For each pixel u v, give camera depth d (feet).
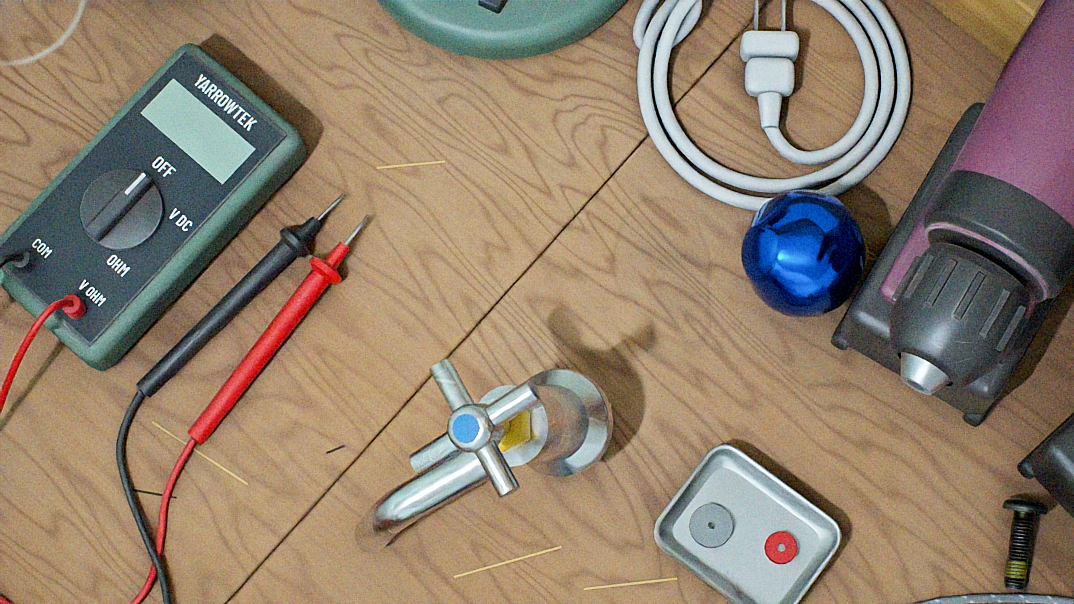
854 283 3.320
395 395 3.430
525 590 3.358
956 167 2.700
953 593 3.340
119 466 3.398
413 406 3.426
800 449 3.395
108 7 3.585
